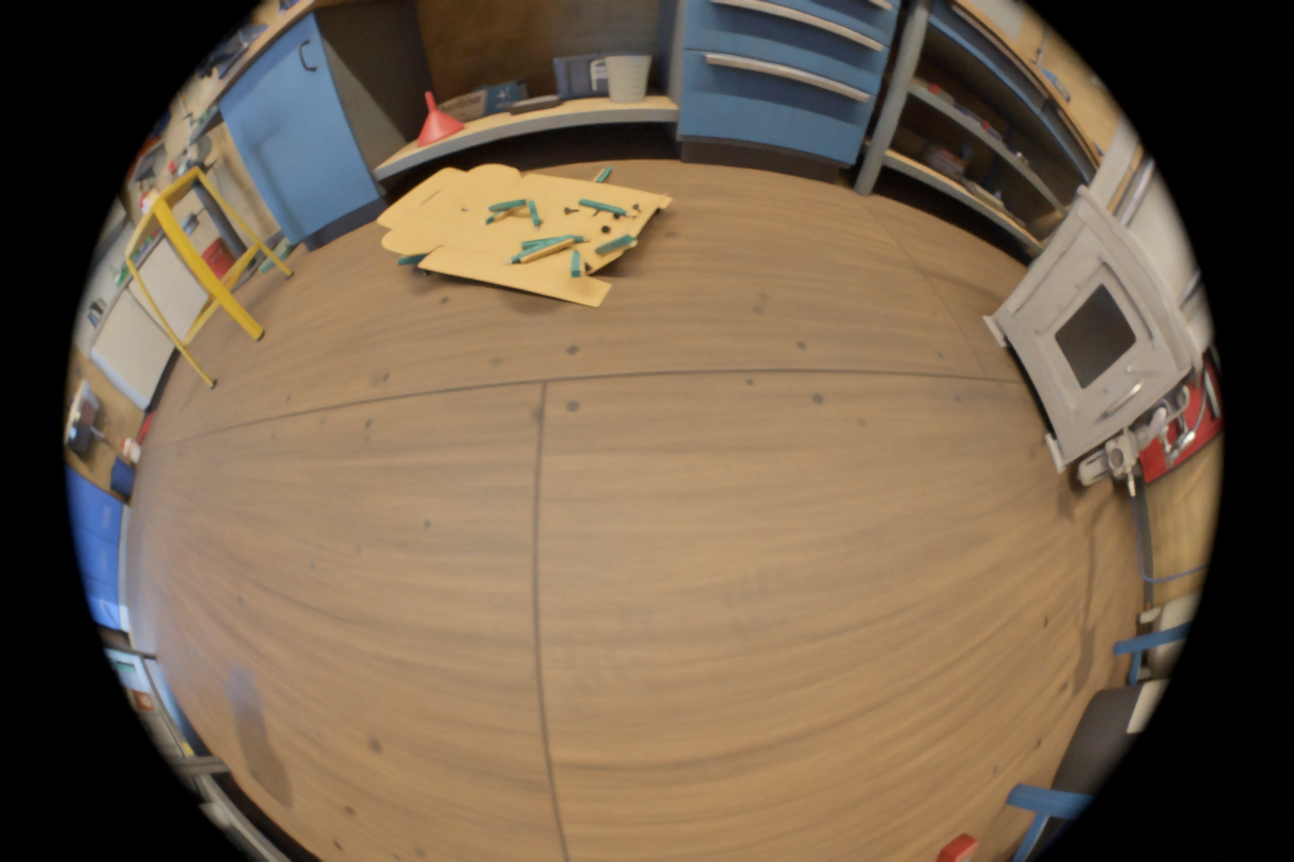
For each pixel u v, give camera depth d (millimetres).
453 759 212
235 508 314
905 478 357
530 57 662
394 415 398
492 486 357
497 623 292
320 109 277
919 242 653
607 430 387
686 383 414
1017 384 441
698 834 179
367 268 582
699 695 263
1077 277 206
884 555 317
